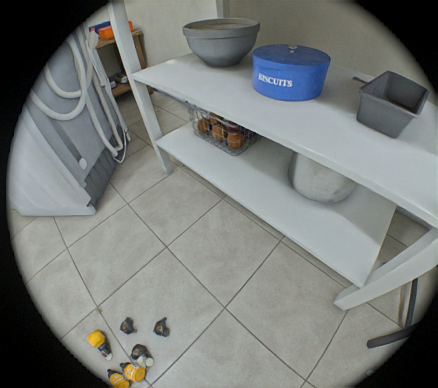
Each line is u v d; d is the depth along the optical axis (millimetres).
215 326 616
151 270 738
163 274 728
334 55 694
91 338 537
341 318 611
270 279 707
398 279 375
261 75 466
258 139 870
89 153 868
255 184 707
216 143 866
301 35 727
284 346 571
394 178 307
